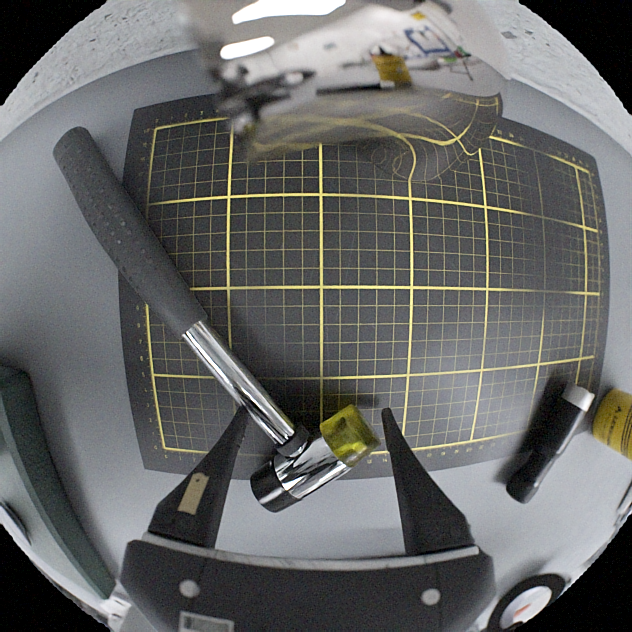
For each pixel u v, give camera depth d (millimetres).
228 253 150
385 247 152
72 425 161
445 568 66
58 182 143
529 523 183
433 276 154
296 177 147
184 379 157
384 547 177
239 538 172
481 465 171
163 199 146
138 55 130
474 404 163
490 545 183
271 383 158
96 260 150
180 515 85
